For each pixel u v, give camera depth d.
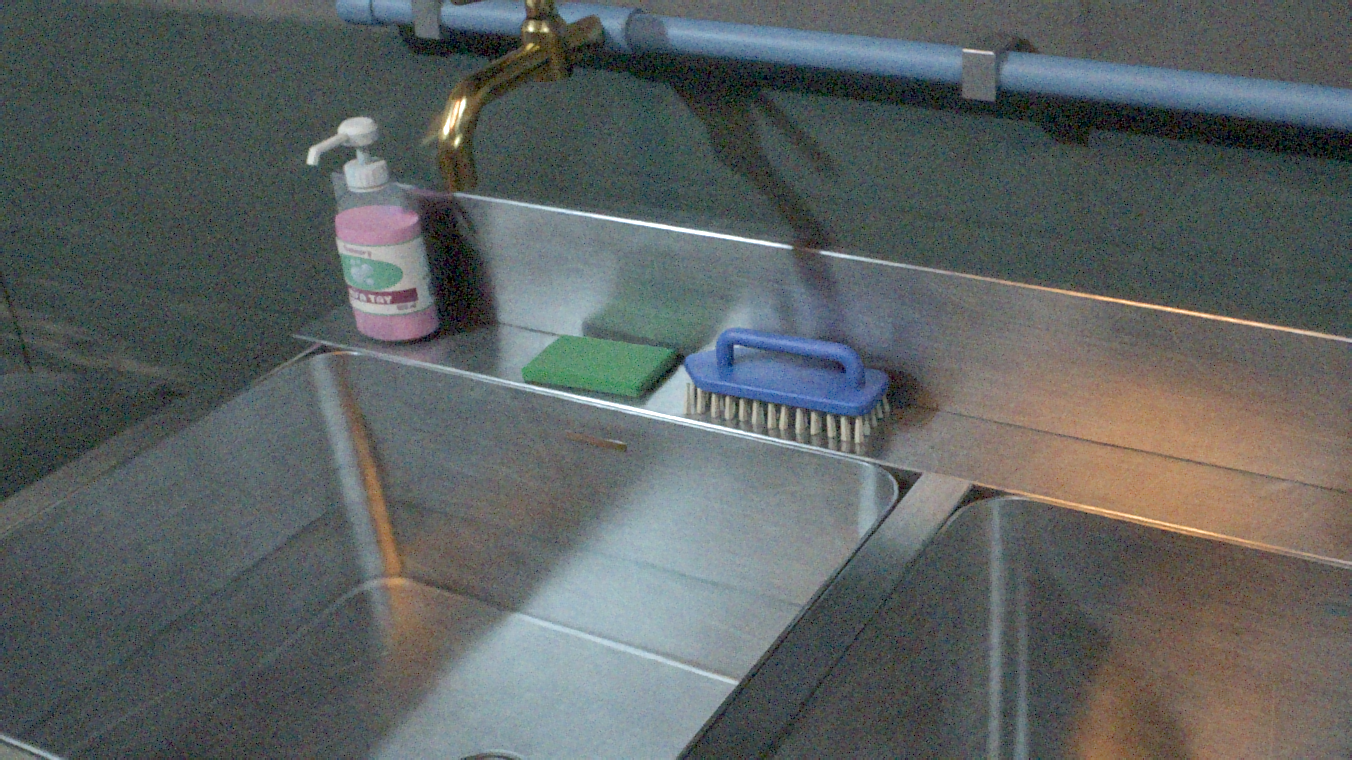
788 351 1.140
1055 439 1.132
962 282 1.106
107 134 1.440
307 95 1.307
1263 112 0.924
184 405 1.201
